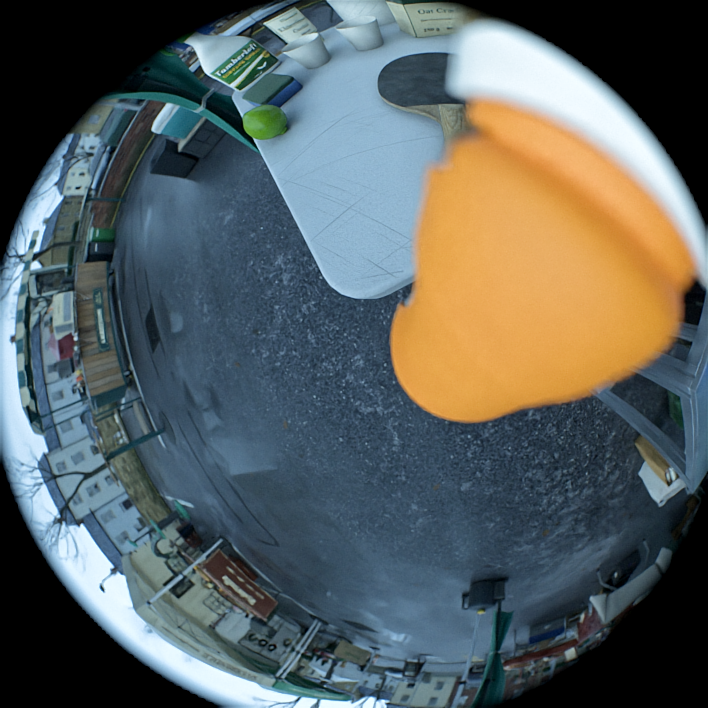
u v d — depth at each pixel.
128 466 3.831
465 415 0.078
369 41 0.087
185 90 0.153
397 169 0.170
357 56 0.118
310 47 0.090
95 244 1.900
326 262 0.217
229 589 2.084
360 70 0.131
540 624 0.977
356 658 2.390
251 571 2.823
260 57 0.108
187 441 1.986
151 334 1.847
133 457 4.102
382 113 0.152
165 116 0.495
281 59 0.140
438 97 0.115
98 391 1.839
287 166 0.204
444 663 2.643
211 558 2.239
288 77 0.133
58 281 1.300
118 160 1.268
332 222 0.205
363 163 0.178
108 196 1.755
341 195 0.195
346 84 0.146
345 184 0.190
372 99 0.147
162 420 2.166
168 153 0.850
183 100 0.169
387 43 0.094
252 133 0.168
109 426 3.729
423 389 0.082
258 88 0.149
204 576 1.962
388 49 0.101
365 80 0.137
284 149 0.199
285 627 3.680
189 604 2.334
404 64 0.106
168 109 0.453
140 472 4.103
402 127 0.152
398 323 0.090
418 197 0.172
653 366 0.159
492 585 1.020
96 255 1.982
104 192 1.581
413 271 0.194
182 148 0.870
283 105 0.178
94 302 1.949
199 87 0.170
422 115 0.140
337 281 0.218
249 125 0.155
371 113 0.155
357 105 0.155
